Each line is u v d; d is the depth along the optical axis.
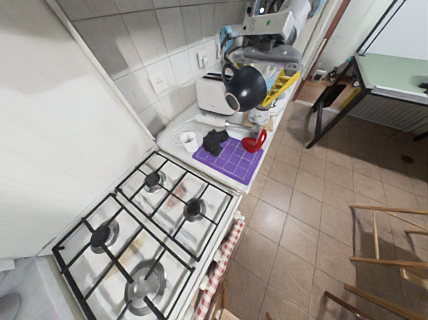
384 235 1.016
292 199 1.258
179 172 0.565
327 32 1.476
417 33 1.083
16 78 0.220
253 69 0.211
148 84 0.506
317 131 1.524
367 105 1.787
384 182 1.301
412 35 1.105
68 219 0.394
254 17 0.185
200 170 0.551
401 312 0.553
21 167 0.268
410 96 0.792
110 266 0.342
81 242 0.410
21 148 0.258
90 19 0.293
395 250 0.949
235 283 0.904
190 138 0.570
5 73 0.208
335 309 0.787
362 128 1.826
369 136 1.720
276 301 0.833
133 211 0.469
